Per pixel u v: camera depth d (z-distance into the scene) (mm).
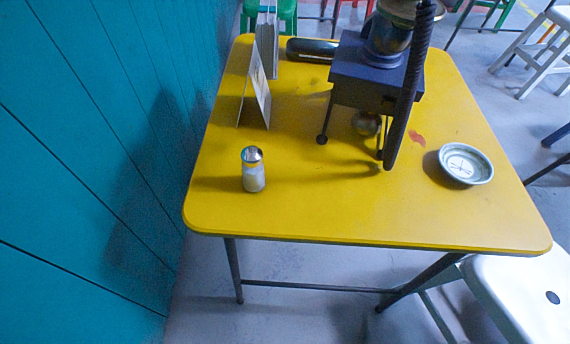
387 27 321
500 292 630
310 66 661
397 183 468
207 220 411
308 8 2469
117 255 634
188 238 1143
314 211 429
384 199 447
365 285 1064
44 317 433
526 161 1489
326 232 409
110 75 588
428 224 424
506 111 1736
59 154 453
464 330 987
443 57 717
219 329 953
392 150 398
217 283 1043
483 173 473
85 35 508
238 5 2439
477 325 998
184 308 987
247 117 545
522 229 427
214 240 1144
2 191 361
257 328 961
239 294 889
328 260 1117
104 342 592
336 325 978
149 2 757
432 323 995
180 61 1020
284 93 595
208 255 1105
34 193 408
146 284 788
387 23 321
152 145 806
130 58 667
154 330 850
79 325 513
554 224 1265
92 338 552
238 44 705
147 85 761
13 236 378
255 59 470
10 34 366
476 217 436
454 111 588
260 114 552
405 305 1027
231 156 485
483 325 999
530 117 1711
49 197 436
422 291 861
